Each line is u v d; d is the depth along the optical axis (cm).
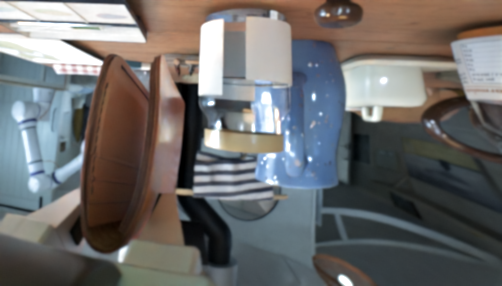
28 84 243.6
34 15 27.3
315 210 307.2
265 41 22.3
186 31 33.1
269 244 290.2
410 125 349.8
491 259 308.6
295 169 26.6
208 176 107.6
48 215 12.1
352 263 287.0
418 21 24.1
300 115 26.9
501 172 290.2
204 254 109.9
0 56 358.9
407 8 21.5
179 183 162.0
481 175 296.6
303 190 297.9
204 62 24.5
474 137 297.8
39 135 334.7
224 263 149.3
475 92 23.9
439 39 28.9
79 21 28.4
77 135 631.6
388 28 26.6
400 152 363.8
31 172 241.6
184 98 170.8
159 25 31.5
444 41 29.5
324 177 29.3
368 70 38.8
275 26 22.7
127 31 30.5
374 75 38.1
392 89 37.1
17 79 232.6
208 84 23.5
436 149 320.8
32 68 352.1
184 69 63.9
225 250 150.5
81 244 12.7
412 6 21.1
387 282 271.2
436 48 32.4
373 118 41.6
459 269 297.9
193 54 46.1
